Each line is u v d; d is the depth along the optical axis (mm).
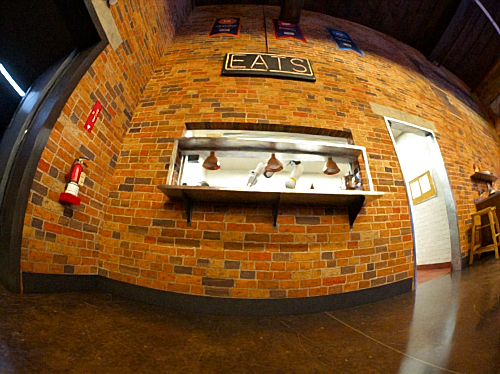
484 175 1632
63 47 1463
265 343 810
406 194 1677
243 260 1464
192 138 1633
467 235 1487
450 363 182
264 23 2778
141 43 1741
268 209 1608
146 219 1551
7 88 1426
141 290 1335
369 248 1494
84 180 1263
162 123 1898
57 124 886
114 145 1670
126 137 1841
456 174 1811
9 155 620
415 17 2306
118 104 1627
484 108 2984
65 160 1023
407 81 2448
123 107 1728
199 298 1344
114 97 1533
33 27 799
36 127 740
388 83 2331
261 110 1966
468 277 913
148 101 2020
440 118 2198
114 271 1375
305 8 3183
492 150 2186
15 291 420
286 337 879
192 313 1269
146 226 1530
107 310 905
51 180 890
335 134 1997
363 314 1072
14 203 559
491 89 2299
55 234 909
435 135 2029
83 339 456
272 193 1377
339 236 1535
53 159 896
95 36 1006
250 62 2201
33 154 695
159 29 2052
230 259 1465
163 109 1968
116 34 1237
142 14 1521
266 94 2054
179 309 1303
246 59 2226
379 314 985
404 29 2850
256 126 1965
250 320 1206
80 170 1095
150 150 1783
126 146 1801
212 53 2355
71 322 542
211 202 1619
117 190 1633
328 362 544
